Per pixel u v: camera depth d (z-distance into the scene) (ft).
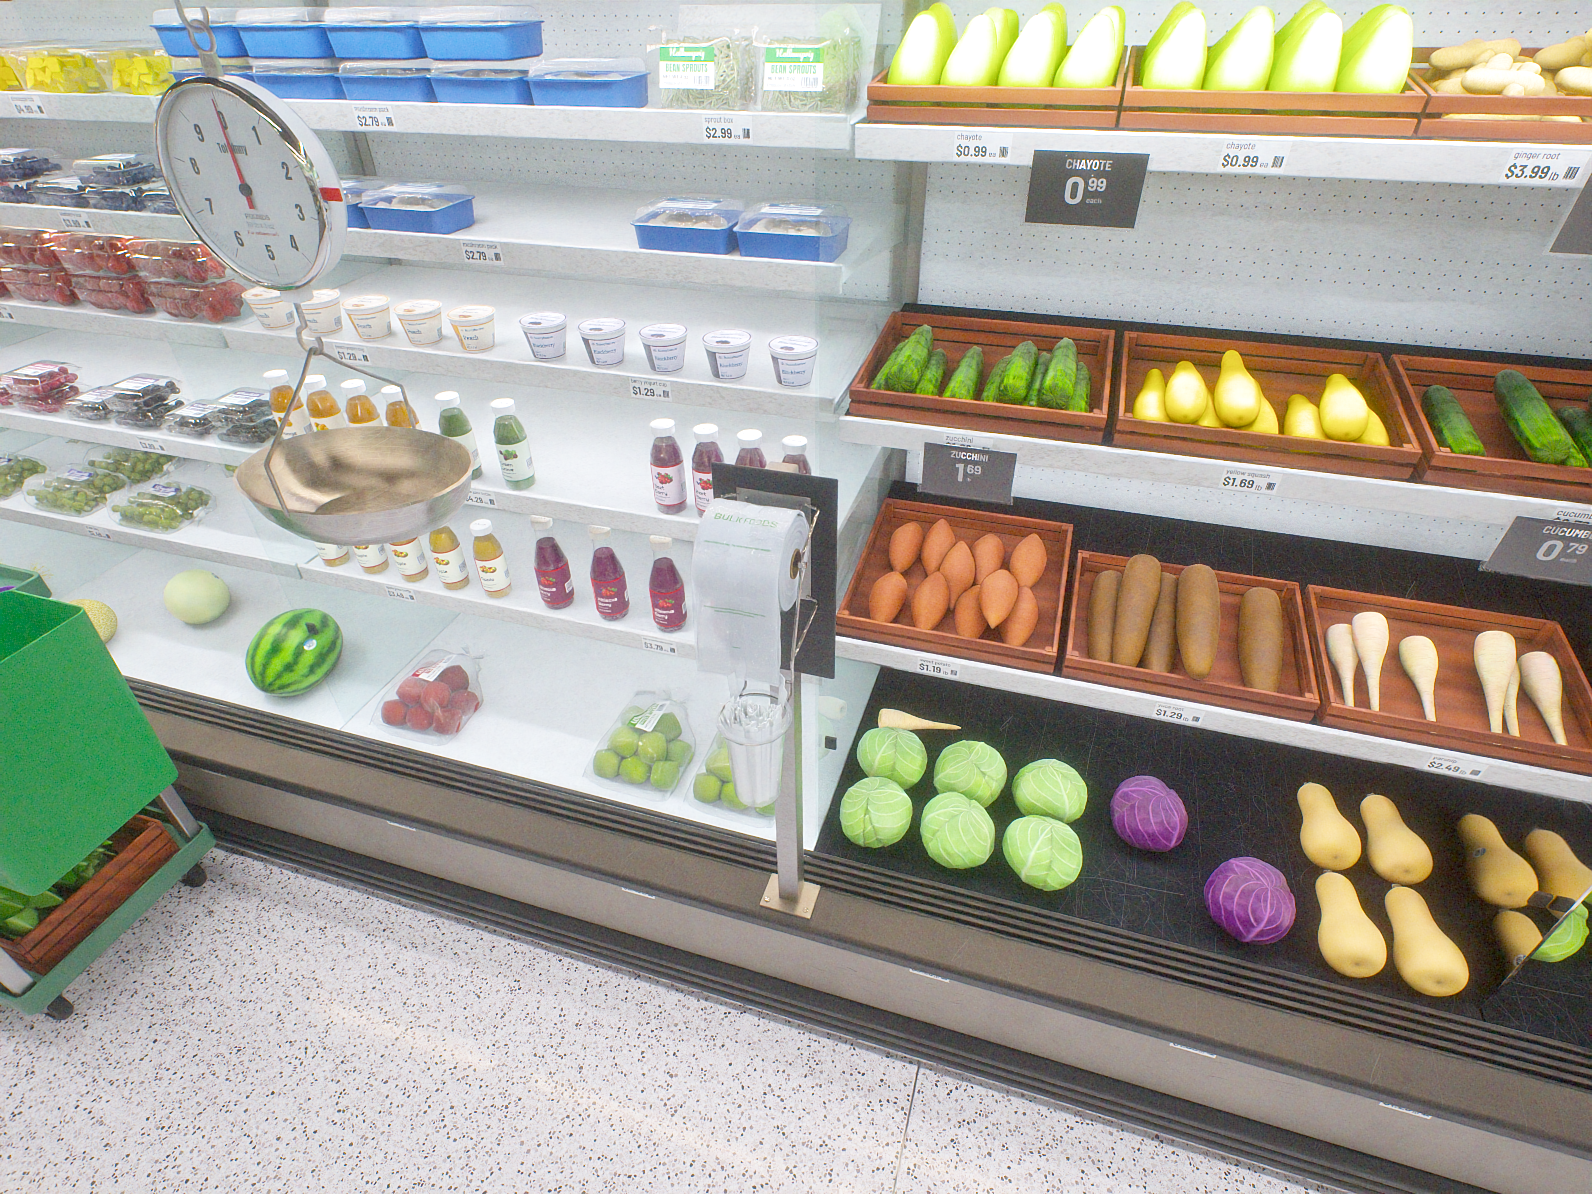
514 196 5.535
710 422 6.123
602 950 6.150
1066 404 4.063
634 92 4.173
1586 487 3.550
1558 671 4.408
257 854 7.153
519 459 5.229
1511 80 3.138
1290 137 3.296
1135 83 4.116
